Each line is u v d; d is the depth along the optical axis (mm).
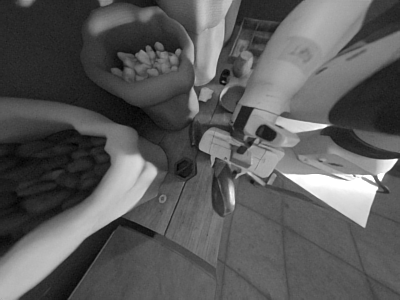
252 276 730
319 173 401
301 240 794
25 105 147
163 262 392
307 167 407
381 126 116
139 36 241
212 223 289
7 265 107
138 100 178
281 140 137
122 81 166
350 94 121
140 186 208
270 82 148
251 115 169
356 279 765
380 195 910
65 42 232
